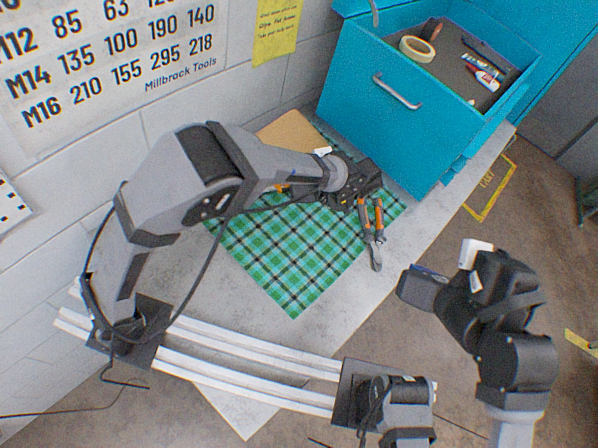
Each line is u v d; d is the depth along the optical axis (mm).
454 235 2126
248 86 776
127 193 308
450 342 1741
